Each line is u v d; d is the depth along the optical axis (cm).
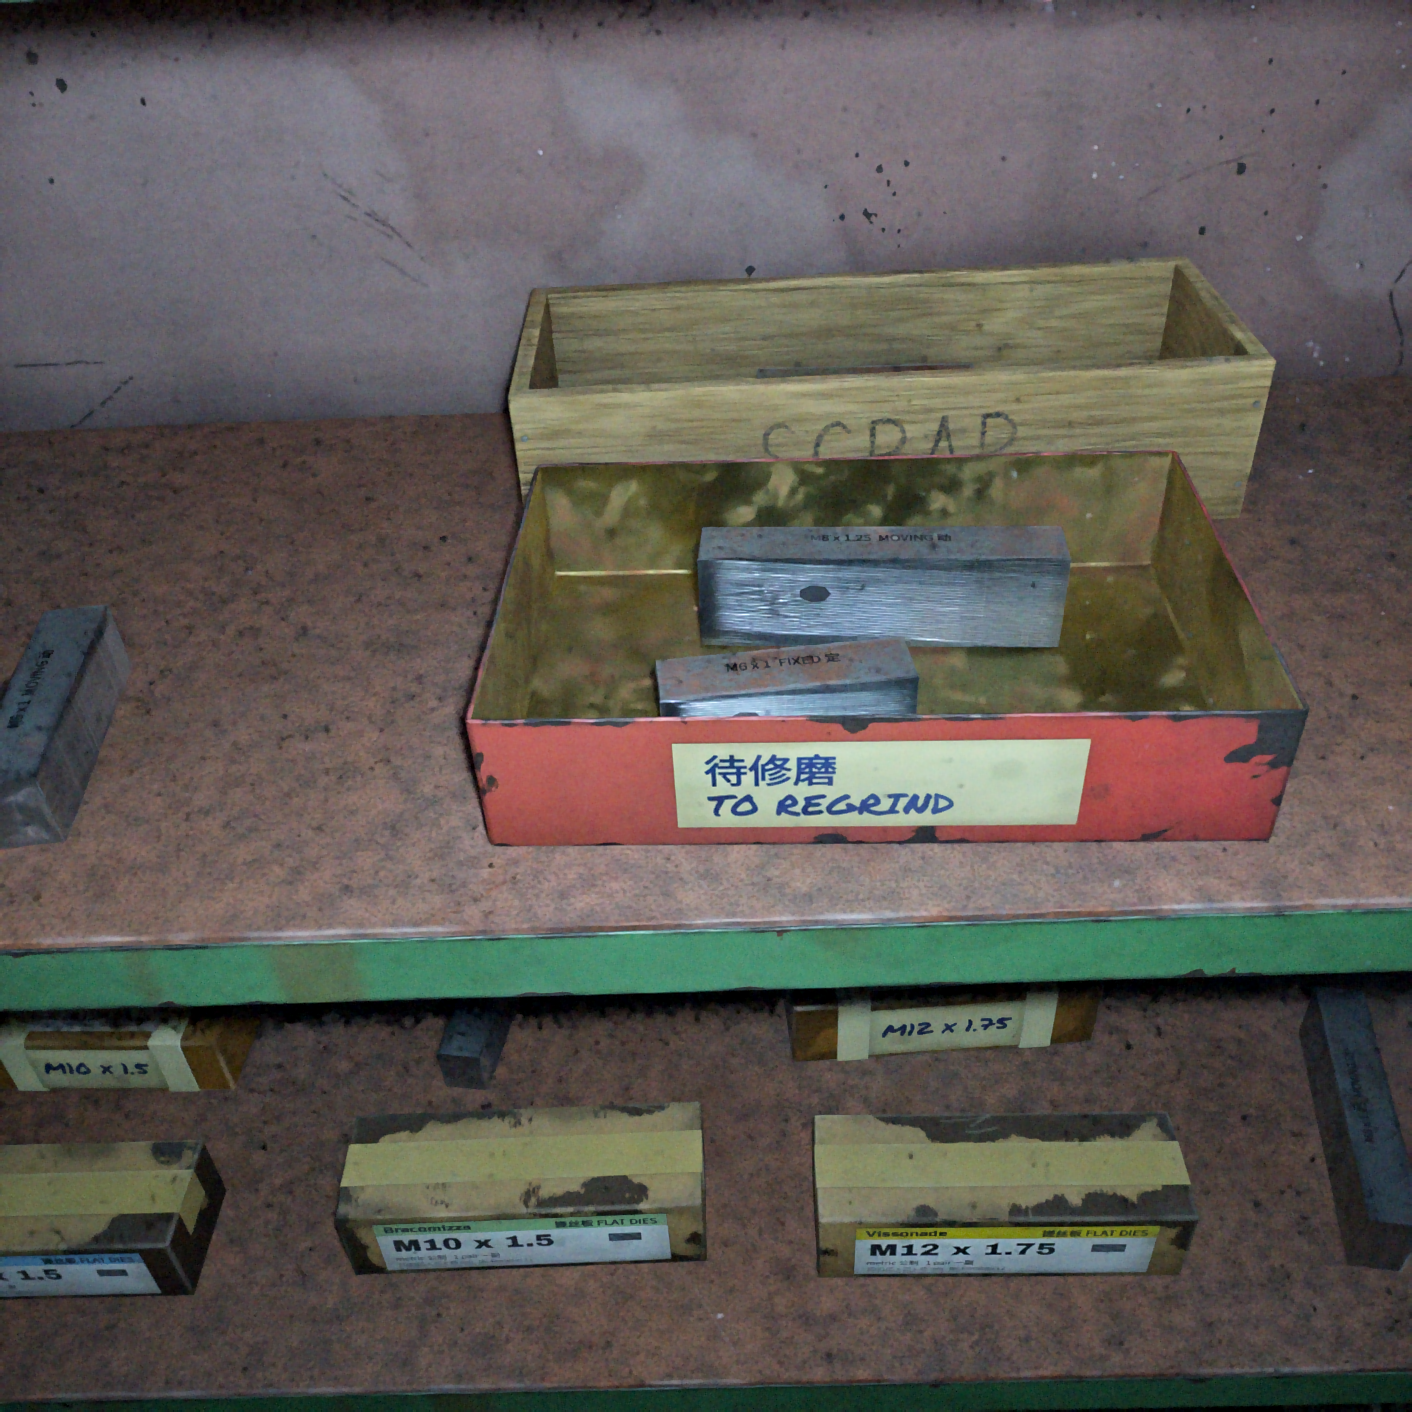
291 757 49.2
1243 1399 62.1
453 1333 63.5
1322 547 57.4
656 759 42.2
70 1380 62.5
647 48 61.0
